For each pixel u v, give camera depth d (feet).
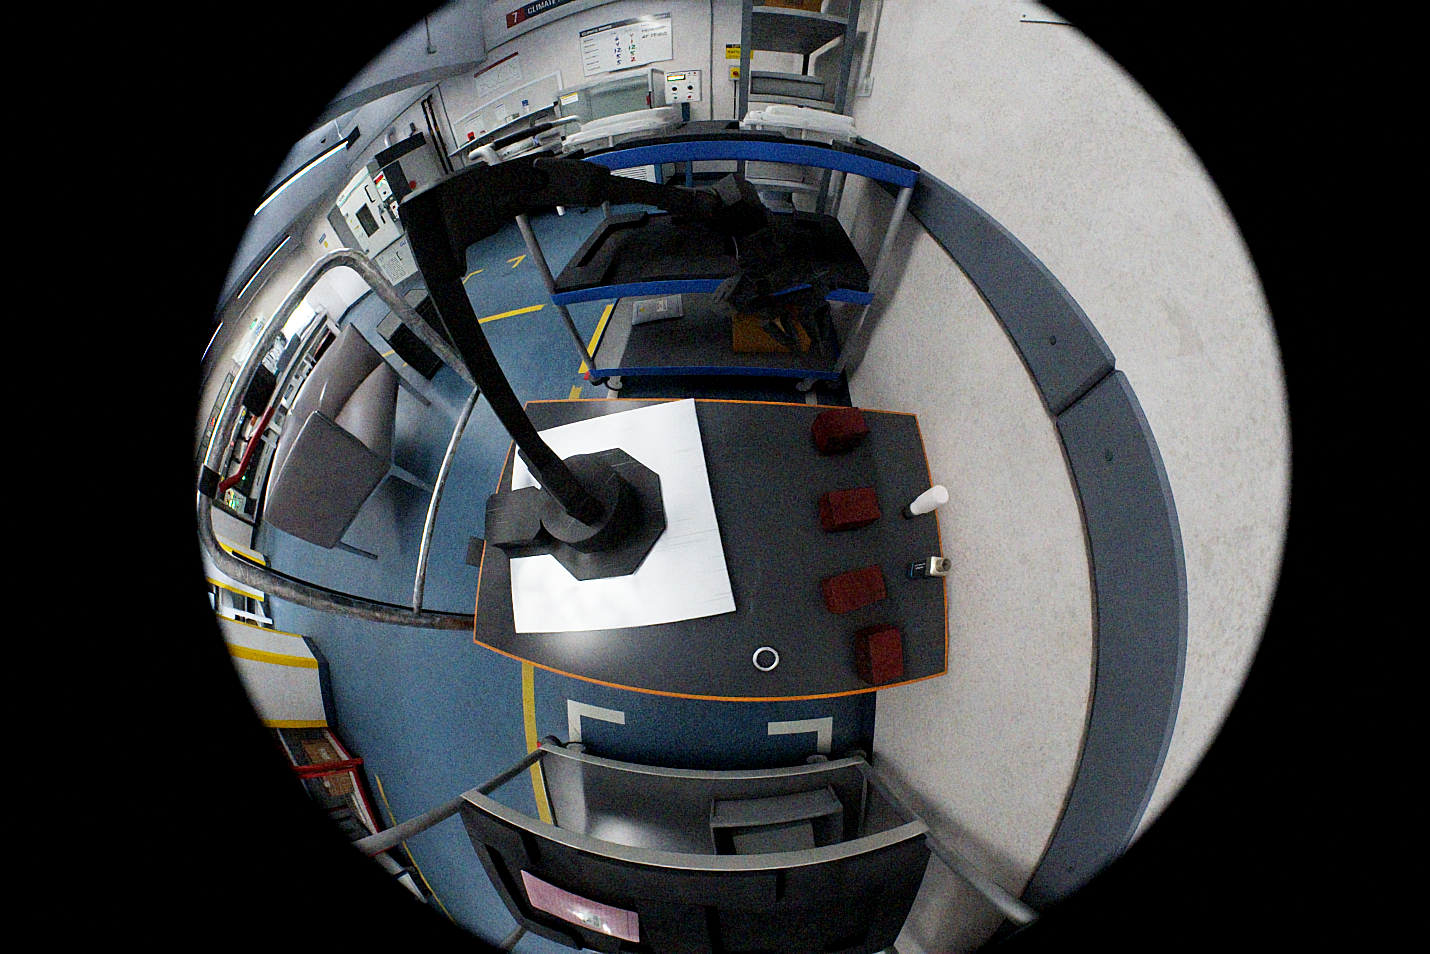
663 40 2.783
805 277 1.136
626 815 1.310
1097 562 0.550
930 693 1.434
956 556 1.520
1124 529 0.455
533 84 2.968
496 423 3.583
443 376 4.017
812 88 1.861
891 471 1.643
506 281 5.296
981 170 0.846
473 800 0.532
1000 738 0.732
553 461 0.873
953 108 0.736
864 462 1.661
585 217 6.749
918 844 0.539
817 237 2.683
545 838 0.539
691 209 0.703
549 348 4.187
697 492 1.497
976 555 1.342
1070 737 0.372
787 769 1.653
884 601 1.343
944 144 1.010
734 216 0.847
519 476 1.490
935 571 1.168
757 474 1.612
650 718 2.255
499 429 3.542
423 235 0.221
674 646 1.239
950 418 1.653
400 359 4.369
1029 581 0.929
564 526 1.130
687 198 0.669
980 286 1.143
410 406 3.732
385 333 2.825
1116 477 0.510
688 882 0.479
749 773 1.623
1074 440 0.710
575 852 0.529
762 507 1.539
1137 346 0.388
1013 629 0.950
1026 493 1.026
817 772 1.606
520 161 0.245
